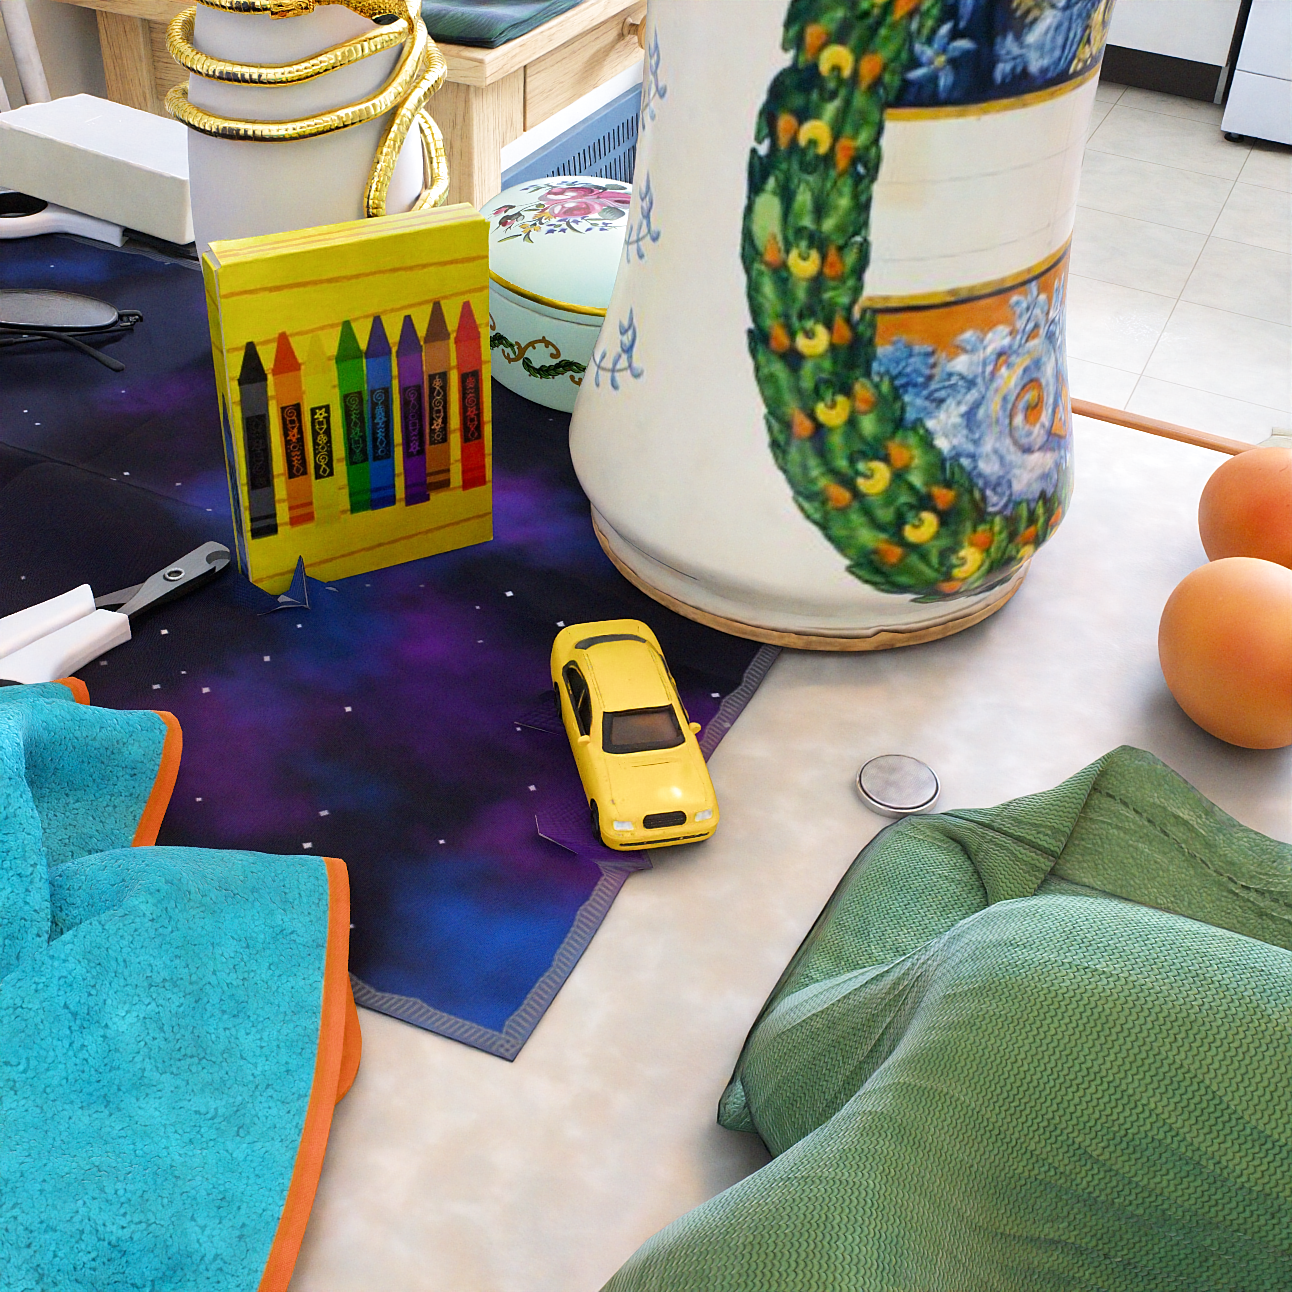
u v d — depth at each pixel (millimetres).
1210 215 3021
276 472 417
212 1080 302
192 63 463
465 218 404
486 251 411
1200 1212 237
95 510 451
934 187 362
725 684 418
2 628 409
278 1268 280
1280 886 355
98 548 443
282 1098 303
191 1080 301
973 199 366
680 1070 324
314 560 438
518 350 519
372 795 380
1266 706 383
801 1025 289
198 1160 290
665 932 352
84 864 321
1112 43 3476
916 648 436
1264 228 2987
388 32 467
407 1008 332
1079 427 534
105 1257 274
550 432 514
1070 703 421
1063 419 429
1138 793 376
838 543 403
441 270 408
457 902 355
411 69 479
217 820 371
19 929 310
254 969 319
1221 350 2582
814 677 424
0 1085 290
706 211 381
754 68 355
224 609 433
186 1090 299
